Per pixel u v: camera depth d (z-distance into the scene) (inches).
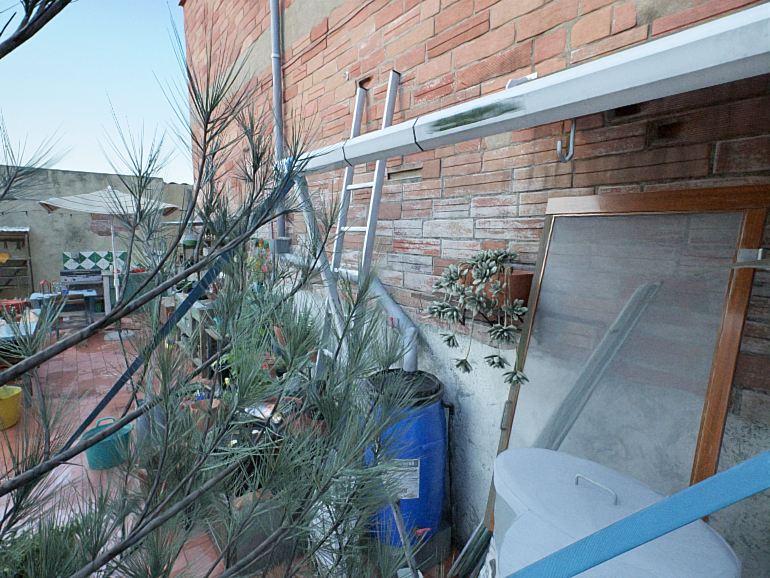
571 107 20.89
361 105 116.74
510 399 72.12
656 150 61.08
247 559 26.45
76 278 327.84
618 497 43.86
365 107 118.36
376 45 112.31
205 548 97.27
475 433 92.54
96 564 21.29
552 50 72.74
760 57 15.30
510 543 42.50
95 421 159.57
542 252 72.43
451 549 97.30
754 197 51.51
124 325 312.16
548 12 72.79
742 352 55.03
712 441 50.49
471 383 92.43
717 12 54.89
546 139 74.51
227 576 25.93
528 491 44.99
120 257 361.59
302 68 146.95
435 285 84.60
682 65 16.94
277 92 158.27
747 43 15.37
